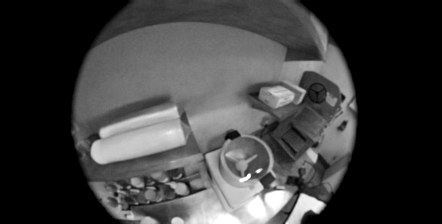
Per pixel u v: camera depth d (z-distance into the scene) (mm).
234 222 380
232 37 293
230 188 337
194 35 244
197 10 123
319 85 404
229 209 434
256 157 441
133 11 60
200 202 496
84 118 170
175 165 206
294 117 737
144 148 180
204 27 236
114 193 235
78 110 137
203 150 706
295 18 74
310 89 462
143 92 284
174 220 322
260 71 463
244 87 488
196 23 218
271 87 458
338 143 900
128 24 96
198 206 472
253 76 466
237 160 411
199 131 548
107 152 138
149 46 205
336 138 959
